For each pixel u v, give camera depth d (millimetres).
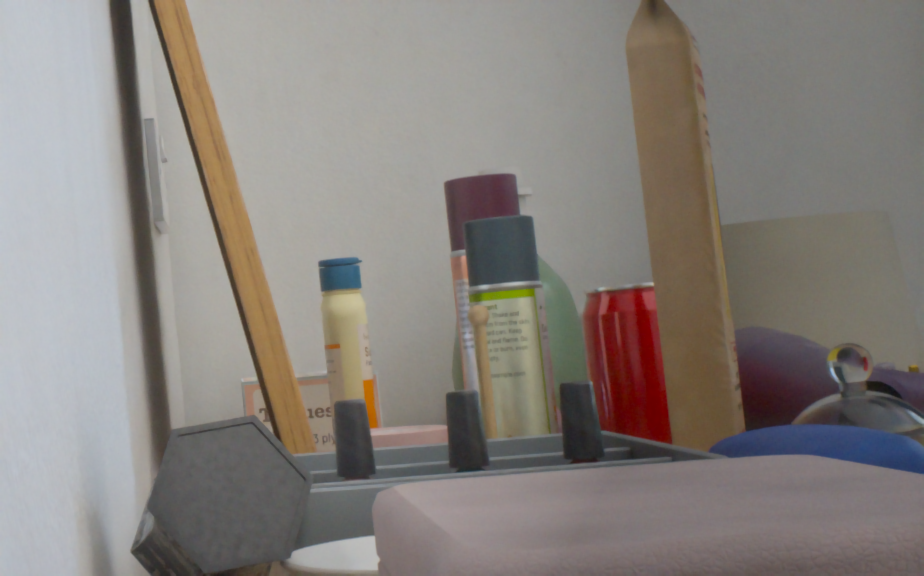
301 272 1775
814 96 1726
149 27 1815
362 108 1781
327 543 621
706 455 685
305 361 1767
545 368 1077
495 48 1769
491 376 1081
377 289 1764
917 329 1511
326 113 1785
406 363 1754
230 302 1781
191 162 1798
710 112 1737
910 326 1497
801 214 1719
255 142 1791
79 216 678
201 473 586
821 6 1733
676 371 1041
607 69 1753
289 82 1792
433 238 1761
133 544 640
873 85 1720
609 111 1750
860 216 1497
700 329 1037
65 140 647
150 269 1281
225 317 1780
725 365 1029
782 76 1732
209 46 1805
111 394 758
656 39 1058
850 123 1720
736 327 1506
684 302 1042
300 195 1781
